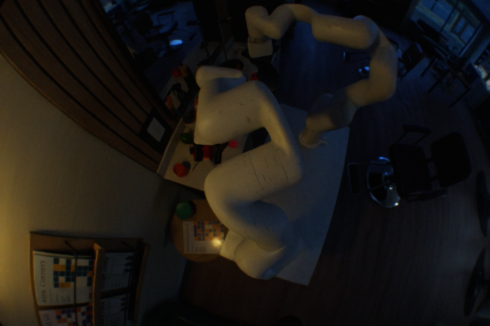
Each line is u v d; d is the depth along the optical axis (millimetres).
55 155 275
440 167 964
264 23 408
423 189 1040
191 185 842
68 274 268
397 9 2462
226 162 280
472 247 1043
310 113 578
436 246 1233
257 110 255
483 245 956
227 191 256
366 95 417
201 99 293
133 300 596
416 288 1098
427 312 905
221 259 1420
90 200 434
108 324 392
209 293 1305
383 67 302
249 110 253
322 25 329
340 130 890
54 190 279
